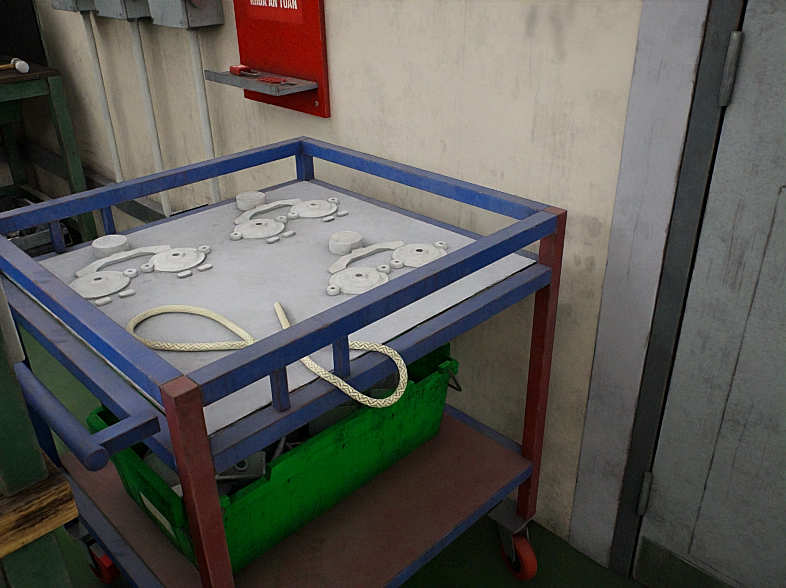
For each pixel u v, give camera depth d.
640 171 1.139
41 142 3.206
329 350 0.955
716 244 1.096
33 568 0.590
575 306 1.333
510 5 1.210
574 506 1.516
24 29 2.623
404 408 1.316
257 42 1.741
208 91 2.016
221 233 1.331
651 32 1.049
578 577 1.493
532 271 1.165
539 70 1.213
